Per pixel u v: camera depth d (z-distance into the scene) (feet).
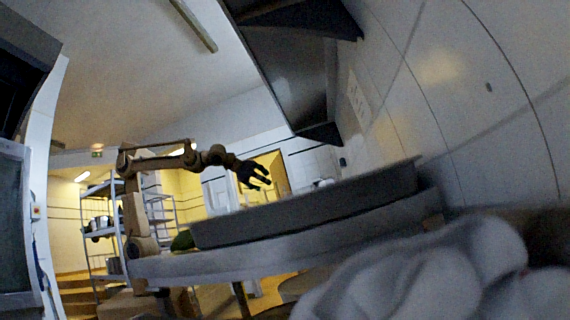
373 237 1.144
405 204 1.135
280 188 11.721
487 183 0.699
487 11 0.387
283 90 3.510
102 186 6.344
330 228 1.209
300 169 9.887
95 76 6.364
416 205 1.118
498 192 0.626
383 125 1.980
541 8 0.173
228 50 8.063
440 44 0.742
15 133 2.519
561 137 0.261
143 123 10.951
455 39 0.627
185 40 6.811
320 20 1.671
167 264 1.392
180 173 19.142
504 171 0.572
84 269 10.377
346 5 1.624
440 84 0.877
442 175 1.121
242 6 1.769
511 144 0.506
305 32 1.724
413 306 0.288
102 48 5.395
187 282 1.433
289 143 10.234
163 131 12.205
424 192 1.120
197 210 18.013
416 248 0.471
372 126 2.354
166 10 5.270
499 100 0.514
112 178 6.274
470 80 0.644
